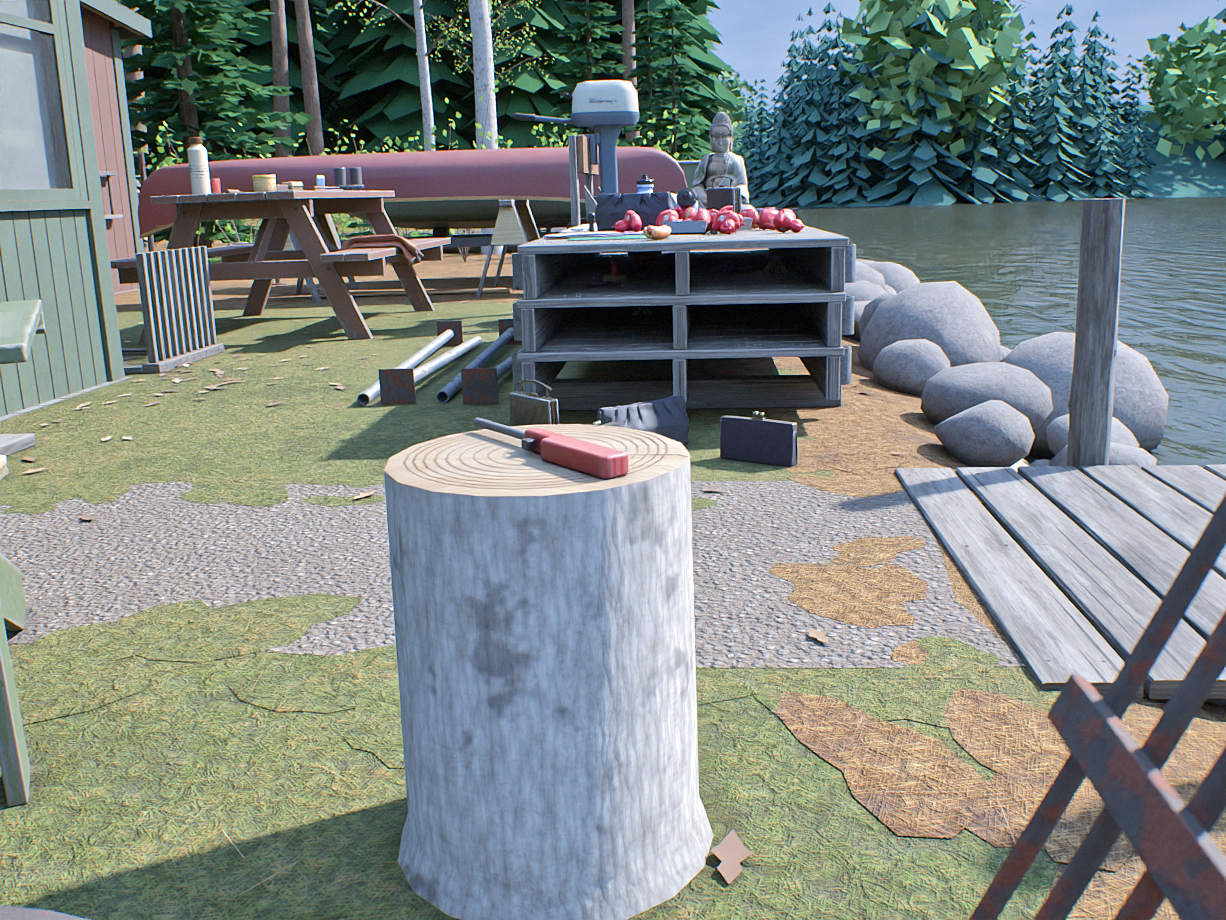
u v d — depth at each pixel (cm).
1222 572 190.9
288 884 112.0
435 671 102.7
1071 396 265.9
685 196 369.9
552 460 104.7
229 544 226.0
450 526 97.9
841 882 109.8
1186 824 25.0
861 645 166.9
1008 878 32.9
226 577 205.8
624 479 98.9
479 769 102.5
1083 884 29.5
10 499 266.3
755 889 109.2
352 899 109.3
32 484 280.5
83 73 424.9
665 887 107.9
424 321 633.7
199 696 156.0
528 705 99.9
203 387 425.7
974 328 424.5
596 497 96.7
